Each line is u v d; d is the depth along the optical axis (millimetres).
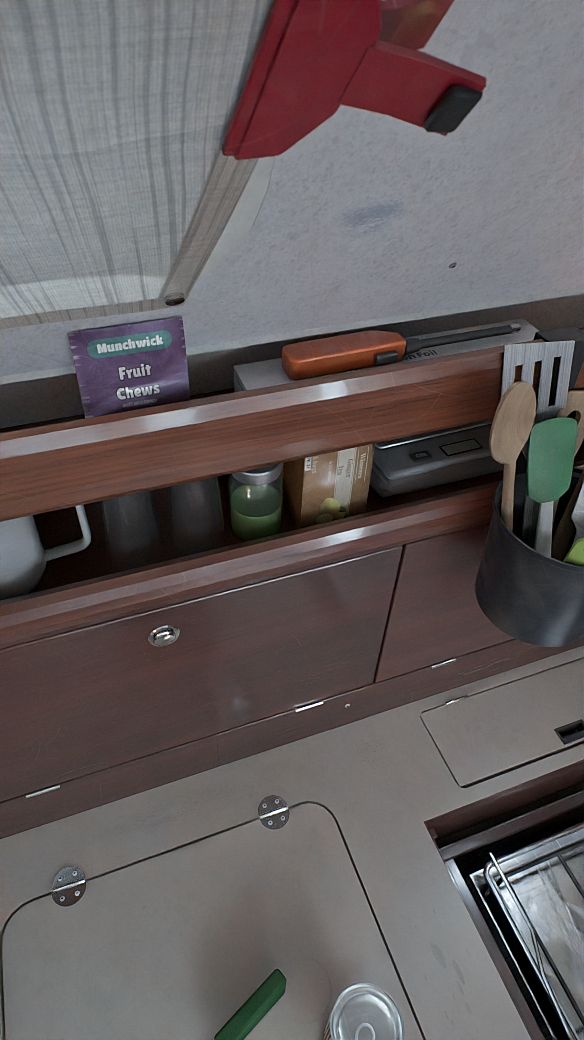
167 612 661
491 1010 736
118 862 836
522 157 441
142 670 712
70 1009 725
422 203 457
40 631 608
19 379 517
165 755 855
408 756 950
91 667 677
